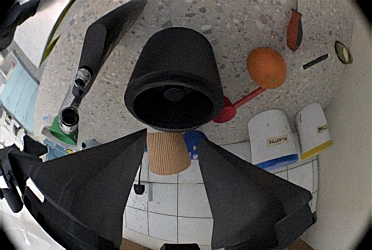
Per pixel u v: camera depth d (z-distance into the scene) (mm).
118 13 54
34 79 759
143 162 633
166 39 117
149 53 112
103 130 425
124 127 398
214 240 54
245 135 451
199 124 161
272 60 123
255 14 99
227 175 58
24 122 590
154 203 523
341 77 101
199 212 447
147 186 534
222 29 133
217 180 66
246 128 398
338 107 167
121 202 51
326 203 150
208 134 440
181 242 398
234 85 232
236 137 467
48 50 159
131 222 507
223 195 58
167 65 96
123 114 327
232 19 116
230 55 172
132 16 82
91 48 58
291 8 55
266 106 285
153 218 490
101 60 71
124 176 54
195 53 110
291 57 145
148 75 97
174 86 136
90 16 85
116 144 53
